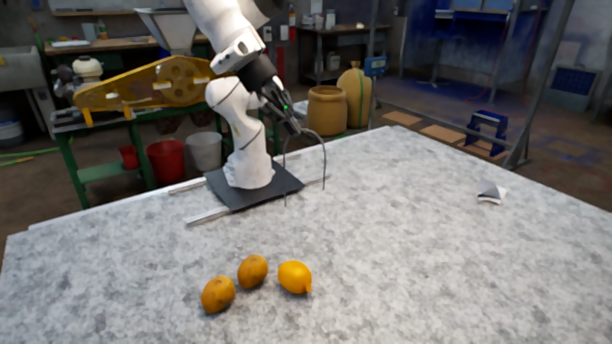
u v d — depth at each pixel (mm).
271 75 652
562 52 4454
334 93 3324
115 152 3171
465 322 766
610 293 843
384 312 788
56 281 862
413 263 928
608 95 4189
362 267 914
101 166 2519
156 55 3795
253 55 641
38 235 1019
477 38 5297
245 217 1106
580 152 3251
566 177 2820
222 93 1038
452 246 990
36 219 2263
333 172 1377
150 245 984
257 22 702
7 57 2923
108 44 3304
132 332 738
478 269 911
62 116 2188
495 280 877
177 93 2301
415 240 1013
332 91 3325
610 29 4007
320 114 3100
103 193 2549
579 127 3833
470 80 5589
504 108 4413
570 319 776
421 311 791
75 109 2123
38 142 3356
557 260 943
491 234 1040
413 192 1248
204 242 997
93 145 3304
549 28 4499
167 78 2224
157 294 829
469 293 839
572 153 3230
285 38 2963
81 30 3590
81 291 835
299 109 3752
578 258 951
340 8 5373
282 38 2946
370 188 1271
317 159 1479
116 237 1014
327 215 1119
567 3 2301
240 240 1006
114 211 1129
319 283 863
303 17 4868
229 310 790
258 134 1145
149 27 2333
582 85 4272
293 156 1483
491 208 1162
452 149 1581
